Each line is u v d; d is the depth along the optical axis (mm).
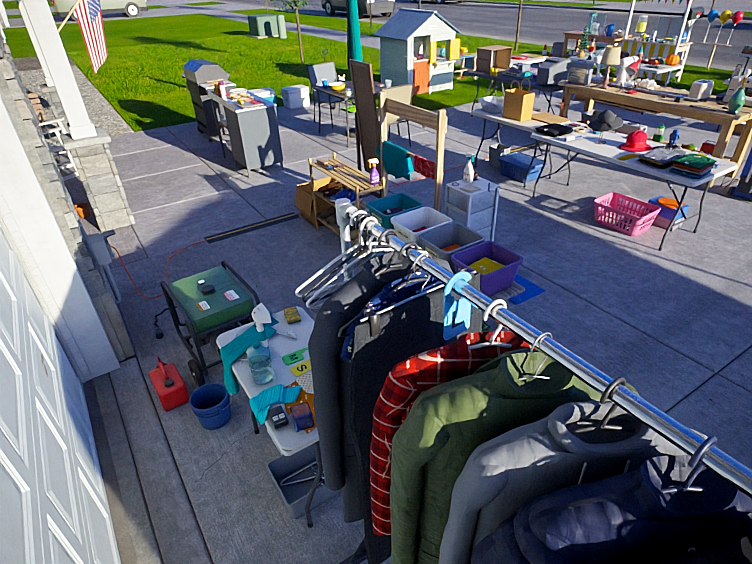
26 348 2158
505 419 881
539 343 838
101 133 4983
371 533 1516
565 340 3616
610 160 4701
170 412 3136
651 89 6433
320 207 5138
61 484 1863
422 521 1114
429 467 994
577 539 698
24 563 1250
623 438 809
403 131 8102
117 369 3485
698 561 632
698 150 6316
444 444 913
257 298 3191
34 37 6738
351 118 8854
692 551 691
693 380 3246
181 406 3176
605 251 4676
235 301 3179
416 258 1083
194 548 2400
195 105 7887
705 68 11628
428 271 1053
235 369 2377
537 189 5954
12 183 2645
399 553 1134
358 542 2403
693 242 4775
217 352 3244
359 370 1123
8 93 2525
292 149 7477
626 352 3490
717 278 4242
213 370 3450
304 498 2442
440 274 1025
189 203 5883
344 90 7528
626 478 725
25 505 1428
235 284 3348
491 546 799
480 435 899
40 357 2380
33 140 2680
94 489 2400
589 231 5021
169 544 2420
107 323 3374
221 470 2766
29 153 2690
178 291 3295
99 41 7205
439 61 10070
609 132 5343
